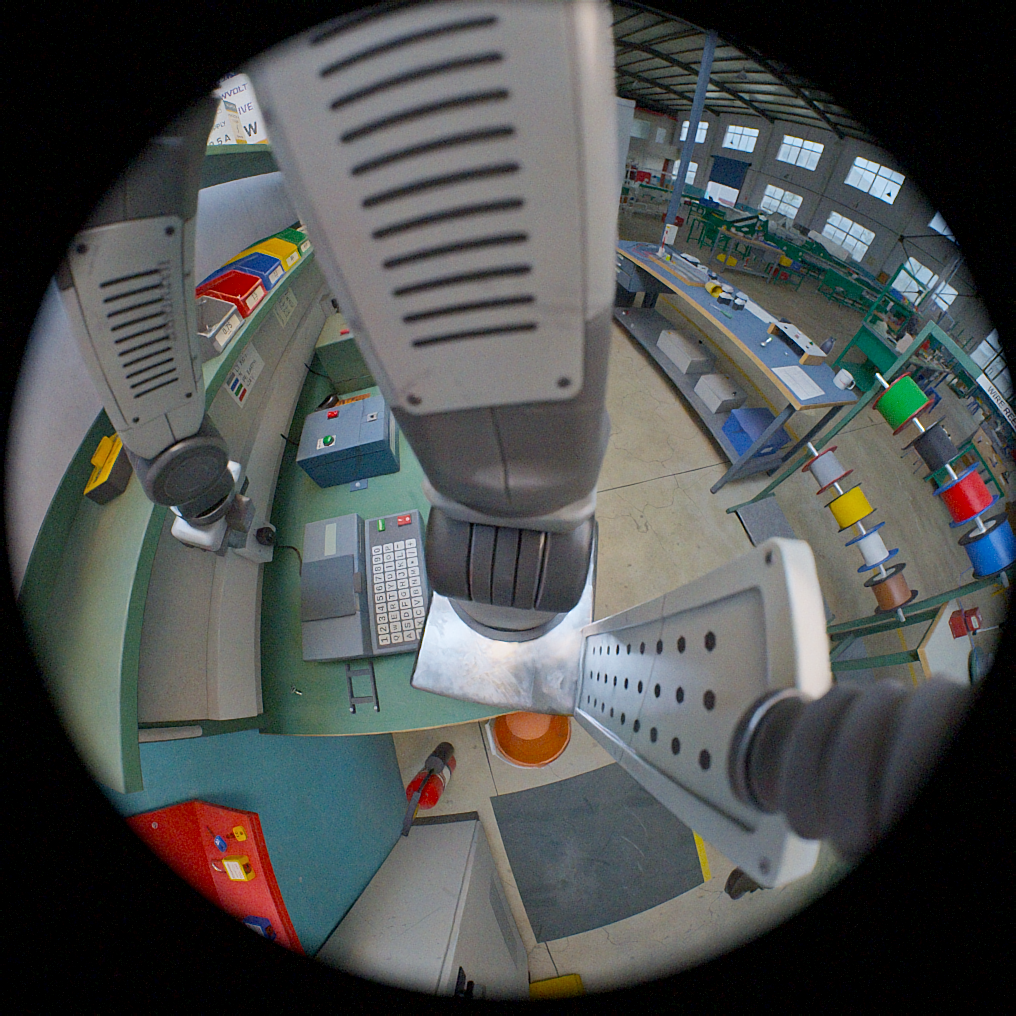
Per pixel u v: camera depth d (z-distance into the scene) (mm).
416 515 616
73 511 160
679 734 101
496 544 188
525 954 404
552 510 133
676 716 109
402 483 717
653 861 705
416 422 92
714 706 86
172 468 124
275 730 411
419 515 624
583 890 653
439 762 793
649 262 1660
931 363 1962
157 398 91
